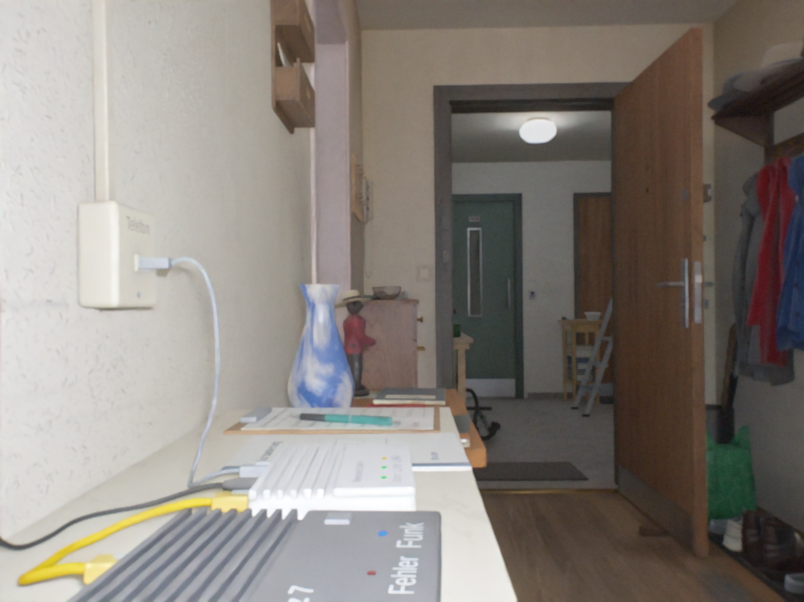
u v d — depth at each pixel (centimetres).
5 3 44.0
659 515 302.1
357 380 155.6
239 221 101.8
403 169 361.7
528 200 707.5
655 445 305.7
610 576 251.5
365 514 34.9
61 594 34.6
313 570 27.7
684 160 273.4
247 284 106.3
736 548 274.1
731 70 339.1
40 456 47.3
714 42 357.8
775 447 301.2
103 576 27.4
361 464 47.2
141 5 65.9
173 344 73.3
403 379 278.4
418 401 143.0
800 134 276.6
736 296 294.5
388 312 278.5
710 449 308.0
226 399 93.8
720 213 351.4
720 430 322.1
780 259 267.5
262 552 29.8
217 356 57.3
